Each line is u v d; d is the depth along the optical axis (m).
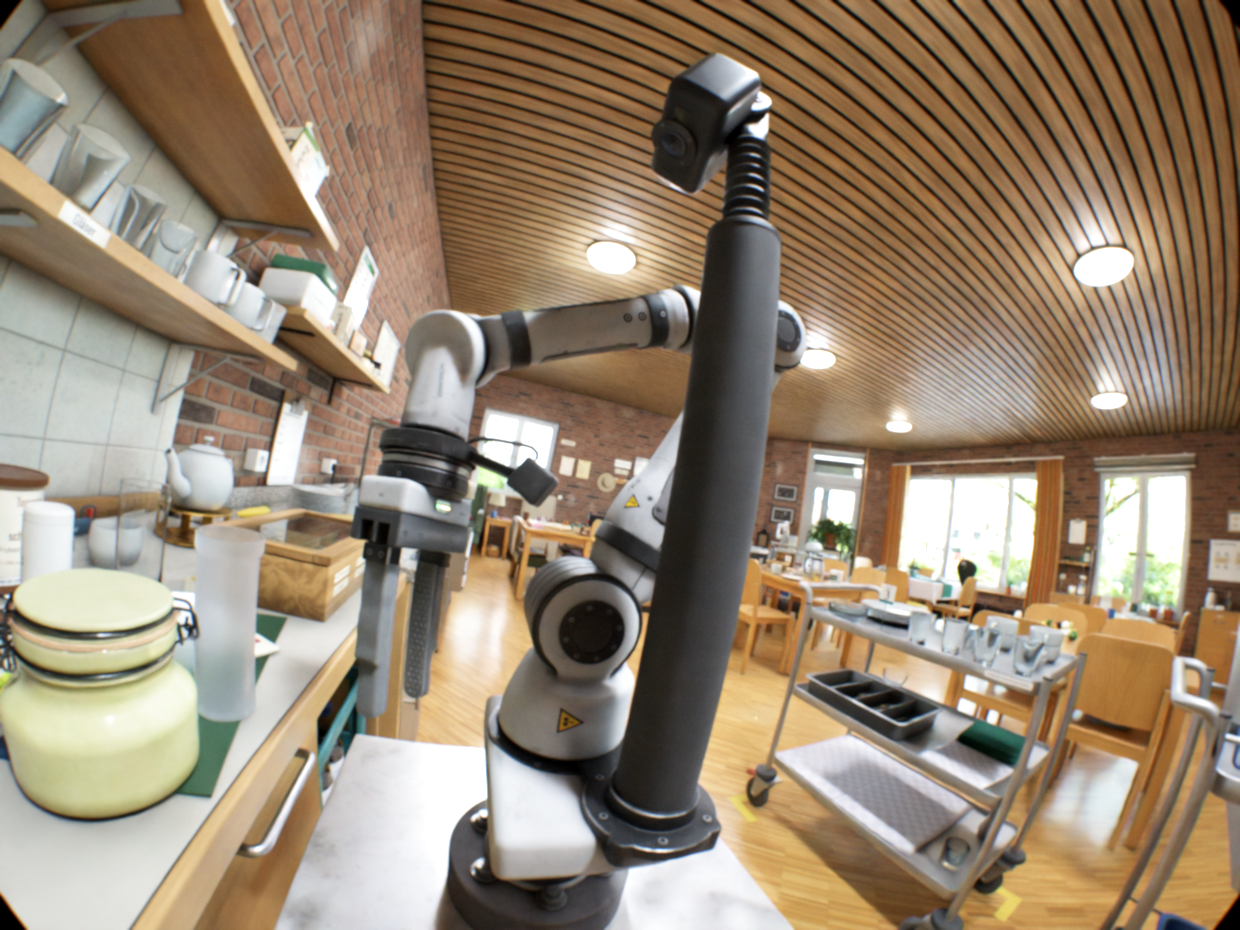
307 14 0.515
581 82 1.342
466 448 0.250
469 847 0.257
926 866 0.633
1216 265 0.783
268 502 1.116
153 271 0.290
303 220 0.637
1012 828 0.680
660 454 0.321
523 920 0.194
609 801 0.200
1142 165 0.709
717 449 0.208
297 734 0.256
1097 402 2.528
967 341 2.596
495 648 2.495
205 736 0.181
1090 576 3.165
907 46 0.842
